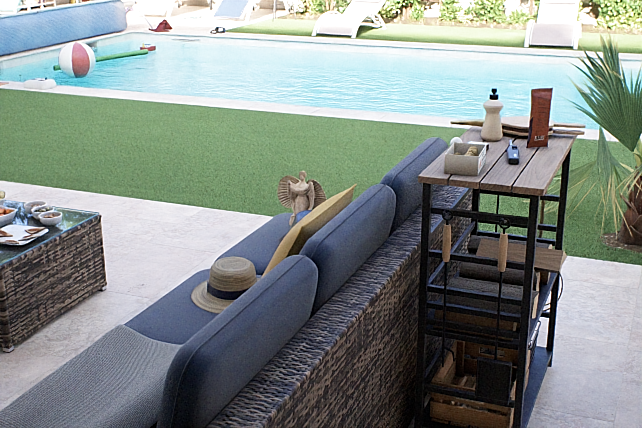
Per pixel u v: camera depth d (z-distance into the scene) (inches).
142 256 179.28
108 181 228.61
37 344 143.26
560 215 128.02
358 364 95.08
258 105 315.49
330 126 286.02
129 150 257.75
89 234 156.71
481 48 440.64
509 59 434.31
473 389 112.55
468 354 125.91
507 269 119.80
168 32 500.72
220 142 265.96
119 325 104.37
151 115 301.81
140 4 570.63
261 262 130.24
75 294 154.93
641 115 172.58
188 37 497.21
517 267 103.93
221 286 115.48
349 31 479.15
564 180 126.30
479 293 106.86
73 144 265.20
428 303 109.68
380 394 104.45
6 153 255.38
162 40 504.03
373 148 258.91
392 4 552.79
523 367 107.27
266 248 135.20
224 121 293.65
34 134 275.86
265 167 240.76
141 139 270.15
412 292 112.31
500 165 108.27
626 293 161.39
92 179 230.41
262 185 225.95
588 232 193.11
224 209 207.41
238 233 191.72
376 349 100.67
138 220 199.91
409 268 109.69
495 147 116.37
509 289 109.63
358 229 101.33
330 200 110.13
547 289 122.09
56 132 278.59
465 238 127.89
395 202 113.67
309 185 141.71
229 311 78.29
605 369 134.95
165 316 112.88
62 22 453.24
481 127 126.93
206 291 118.62
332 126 285.82
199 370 70.92
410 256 109.23
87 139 269.56
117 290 163.37
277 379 80.08
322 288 95.14
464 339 109.21
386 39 473.50
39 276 145.09
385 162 245.18
